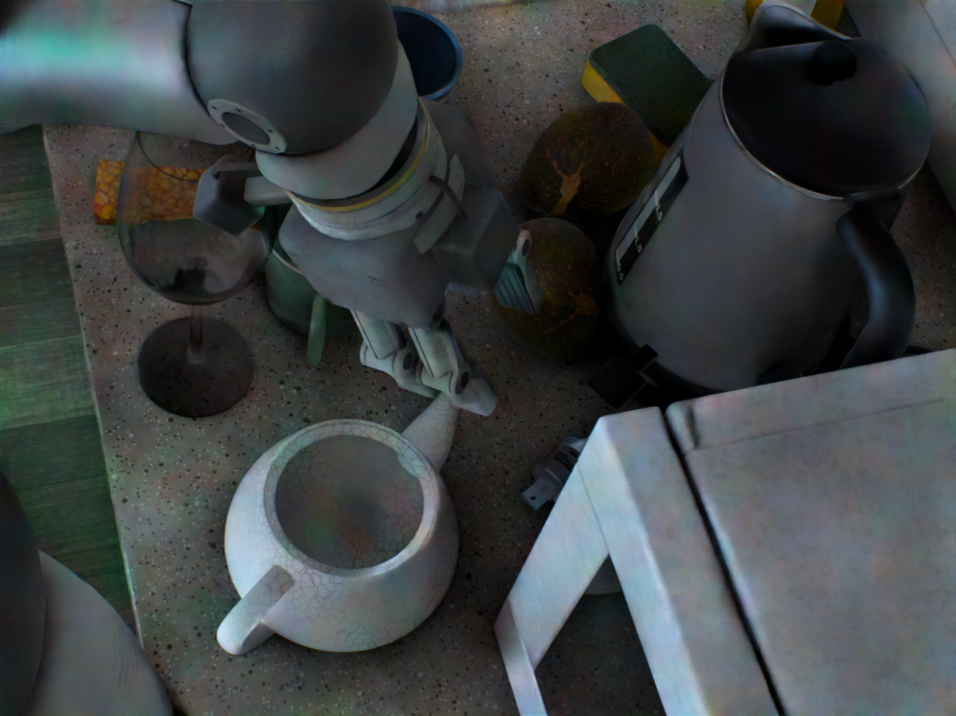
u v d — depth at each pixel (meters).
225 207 0.622
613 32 1.090
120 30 0.526
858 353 0.783
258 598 0.744
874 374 0.641
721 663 0.562
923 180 1.069
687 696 0.566
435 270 0.602
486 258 0.592
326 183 0.528
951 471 0.622
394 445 0.798
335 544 0.840
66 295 1.934
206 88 0.495
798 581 0.583
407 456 0.796
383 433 0.800
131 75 0.524
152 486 0.845
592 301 0.886
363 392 0.900
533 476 0.891
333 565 0.833
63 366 1.881
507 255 0.610
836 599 0.582
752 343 0.866
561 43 1.075
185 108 0.517
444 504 0.789
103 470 1.818
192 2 0.520
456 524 0.810
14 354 1.877
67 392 1.863
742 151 0.774
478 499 0.877
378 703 0.804
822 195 0.765
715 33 1.108
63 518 1.778
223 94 0.490
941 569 0.597
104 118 0.569
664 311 0.878
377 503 0.856
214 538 0.835
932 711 0.565
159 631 0.803
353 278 0.584
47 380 1.867
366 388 0.902
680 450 0.610
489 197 0.587
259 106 0.487
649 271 0.876
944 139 1.053
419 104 0.566
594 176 0.927
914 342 0.993
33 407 1.845
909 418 0.632
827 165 0.763
